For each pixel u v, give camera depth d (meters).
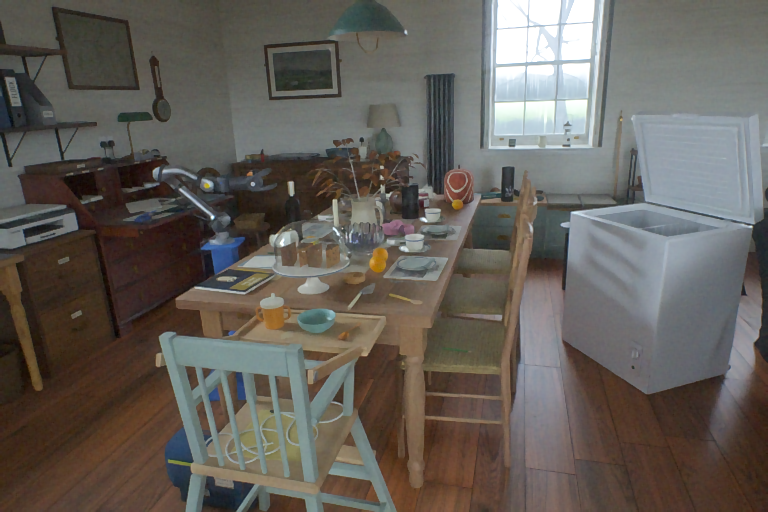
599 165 4.615
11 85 2.797
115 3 3.817
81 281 2.969
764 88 4.124
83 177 3.465
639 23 4.214
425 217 2.849
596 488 1.880
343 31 2.250
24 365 2.831
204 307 1.810
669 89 4.298
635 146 4.493
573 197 4.502
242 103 5.333
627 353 2.517
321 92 5.071
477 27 4.539
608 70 4.387
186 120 4.680
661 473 1.940
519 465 2.012
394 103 4.926
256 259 2.242
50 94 3.321
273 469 1.241
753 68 4.104
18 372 2.614
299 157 4.919
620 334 2.546
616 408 2.348
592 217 2.654
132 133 4.035
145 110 4.165
